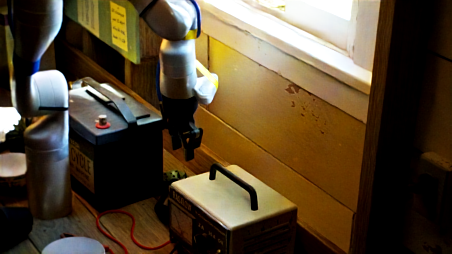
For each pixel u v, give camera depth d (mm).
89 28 2441
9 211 1711
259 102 1949
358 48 1590
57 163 1788
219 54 2054
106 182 1849
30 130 1777
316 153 1801
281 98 1868
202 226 1638
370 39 1555
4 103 2395
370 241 1578
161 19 1555
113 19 2282
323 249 1662
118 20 2256
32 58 1639
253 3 1951
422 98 1492
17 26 1606
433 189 1473
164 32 1566
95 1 2360
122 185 1880
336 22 1709
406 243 1615
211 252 1635
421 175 1470
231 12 1876
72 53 2586
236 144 2083
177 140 1809
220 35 2013
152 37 2220
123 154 1848
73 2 2503
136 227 1830
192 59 1644
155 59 2253
